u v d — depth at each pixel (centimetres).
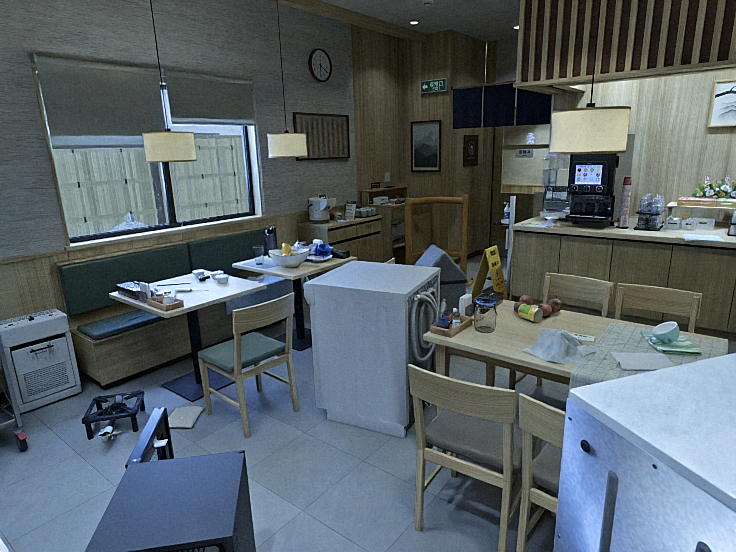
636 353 204.6
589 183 428.6
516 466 180.5
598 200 445.4
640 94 472.2
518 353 211.2
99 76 342.5
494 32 598.5
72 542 206.1
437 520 212.5
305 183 518.4
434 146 624.9
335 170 552.9
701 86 441.3
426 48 602.3
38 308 334.0
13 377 302.2
